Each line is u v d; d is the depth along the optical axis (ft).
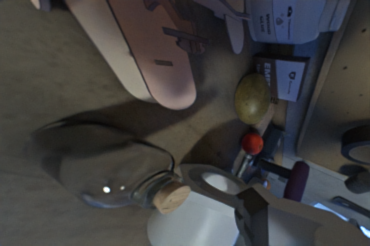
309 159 1.986
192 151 0.673
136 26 0.307
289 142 2.015
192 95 0.443
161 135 0.521
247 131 1.147
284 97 0.921
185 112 0.568
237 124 0.956
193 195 0.445
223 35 0.622
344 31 0.746
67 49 0.324
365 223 3.259
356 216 3.199
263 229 0.176
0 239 0.353
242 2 0.547
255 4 0.659
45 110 0.328
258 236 0.172
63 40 0.319
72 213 0.421
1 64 0.284
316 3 0.571
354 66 0.834
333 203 3.311
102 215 0.478
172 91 0.393
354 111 1.049
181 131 0.582
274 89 0.918
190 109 0.582
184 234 0.450
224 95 0.735
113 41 0.354
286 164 2.832
